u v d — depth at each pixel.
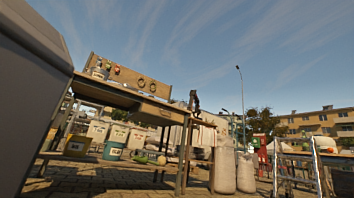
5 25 0.433
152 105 1.376
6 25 0.437
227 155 1.792
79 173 1.579
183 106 4.779
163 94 2.124
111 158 1.167
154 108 1.380
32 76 0.517
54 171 1.489
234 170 1.792
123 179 1.609
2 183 0.460
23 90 0.494
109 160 1.159
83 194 0.987
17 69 0.473
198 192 1.555
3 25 0.427
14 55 0.462
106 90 1.175
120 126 2.838
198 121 1.725
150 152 1.529
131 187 1.341
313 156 1.583
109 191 1.131
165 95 2.139
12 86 0.464
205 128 1.624
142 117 1.530
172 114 1.479
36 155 0.857
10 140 0.471
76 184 1.176
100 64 1.723
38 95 0.542
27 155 0.523
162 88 2.140
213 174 1.642
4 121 0.452
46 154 0.957
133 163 1.237
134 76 1.933
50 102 0.588
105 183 1.337
